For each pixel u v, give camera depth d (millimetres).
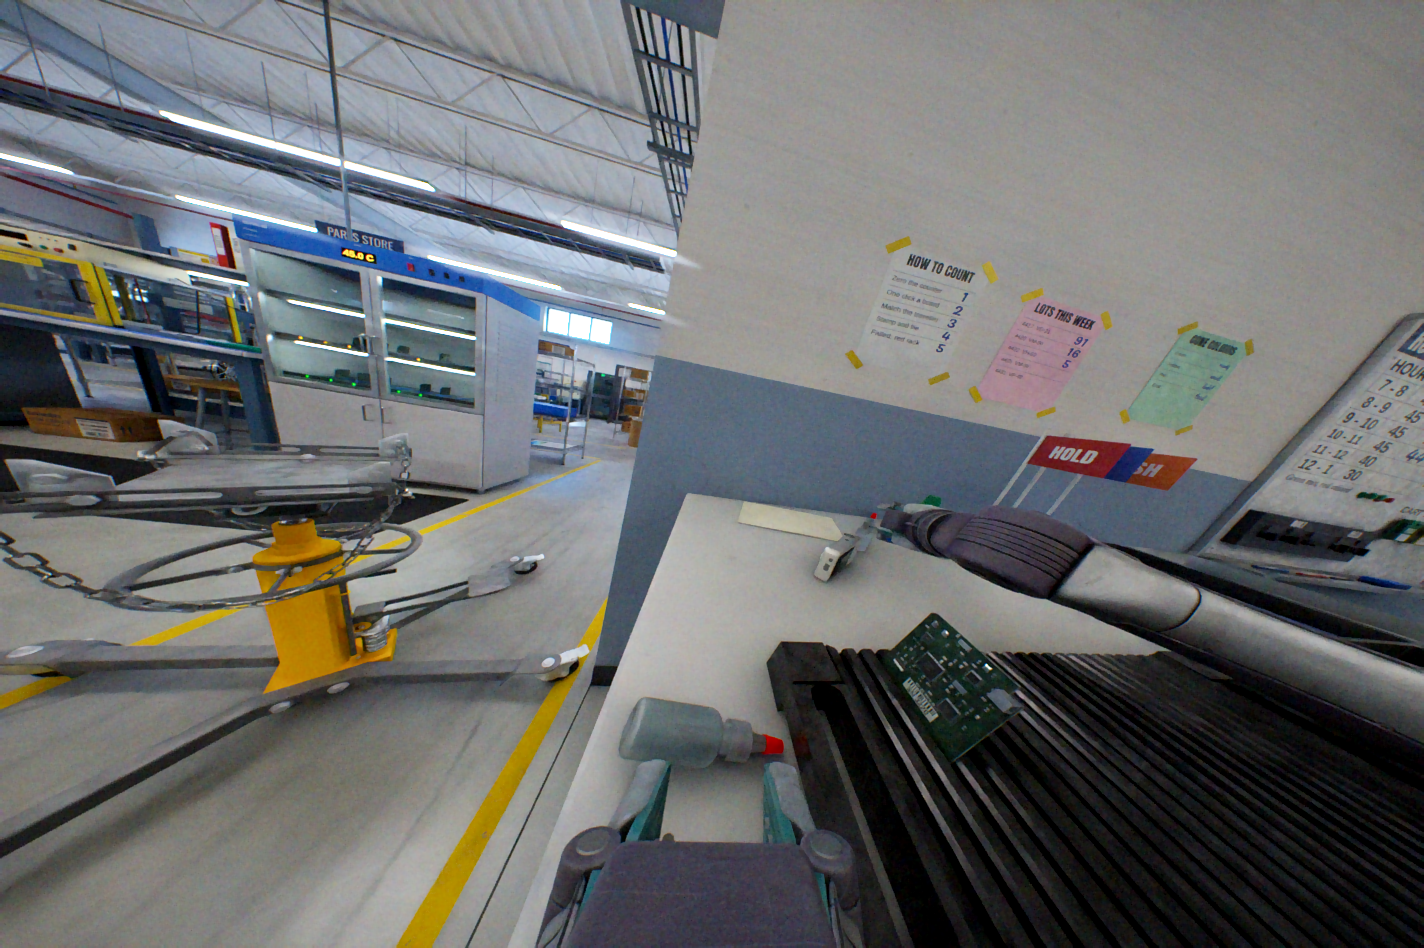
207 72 3145
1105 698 224
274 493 474
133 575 479
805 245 510
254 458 581
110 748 541
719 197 474
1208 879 127
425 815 531
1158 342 645
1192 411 717
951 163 491
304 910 422
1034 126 486
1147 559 705
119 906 401
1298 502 850
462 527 1492
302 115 3486
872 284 543
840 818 121
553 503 1994
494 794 573
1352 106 525
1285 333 670
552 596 1130
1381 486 864
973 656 176
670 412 585
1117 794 155
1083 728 192
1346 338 692
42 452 1449
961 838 125
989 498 745
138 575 484
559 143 2709
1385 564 1005
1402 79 519
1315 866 139
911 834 120
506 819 544
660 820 102
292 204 5958
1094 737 187
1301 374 714
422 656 812
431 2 2158
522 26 2176
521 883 479
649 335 8359
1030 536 200
